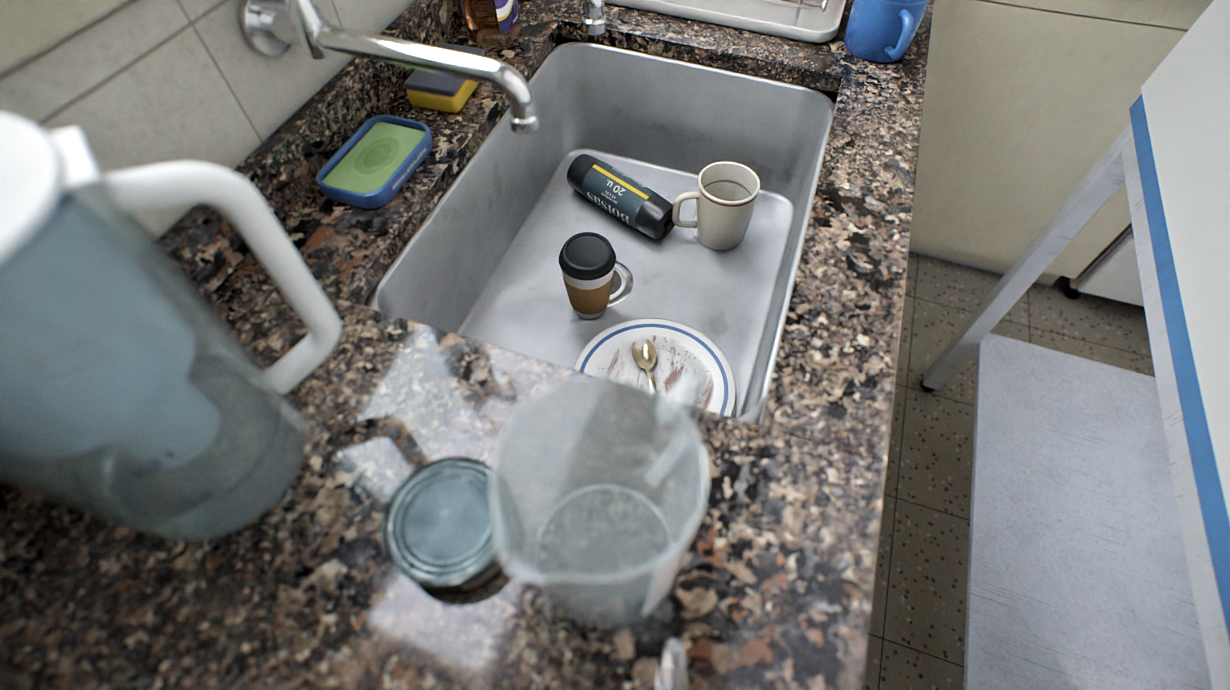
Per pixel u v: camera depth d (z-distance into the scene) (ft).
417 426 1.535
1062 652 3.194
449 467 1.373
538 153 2.793
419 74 2.229
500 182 2.499
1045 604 3.325
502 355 1.661
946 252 5.698
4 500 1.397
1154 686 3.122
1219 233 2.081
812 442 1.532
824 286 1.822
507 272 2.697
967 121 4.450
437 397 1.583
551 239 2.814
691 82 2.677
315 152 1.988
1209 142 2.284
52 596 1.297
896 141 2.219
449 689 1.210
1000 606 3.314
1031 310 5.444
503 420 1.550
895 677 3.773
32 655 1.236
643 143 3.028
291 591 1.307
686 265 2.741
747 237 2.847
